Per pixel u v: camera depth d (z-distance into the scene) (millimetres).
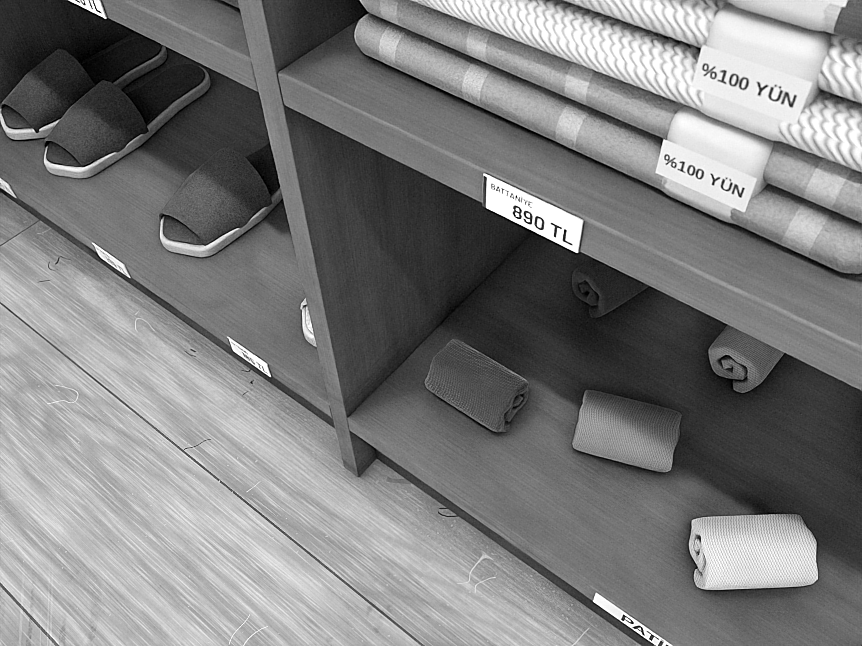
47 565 816
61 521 846
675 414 705
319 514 841
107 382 961
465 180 432
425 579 793
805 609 643
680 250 375
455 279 824
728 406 767
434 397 786
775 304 352
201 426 916
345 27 512
